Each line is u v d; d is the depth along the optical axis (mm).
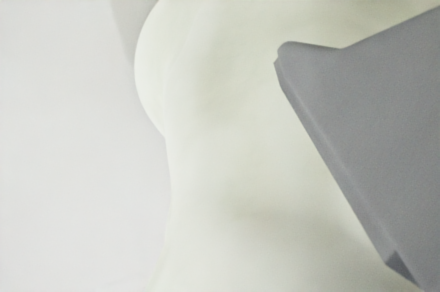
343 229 116
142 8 206
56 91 215
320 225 118
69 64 212
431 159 61
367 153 72
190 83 162
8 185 225
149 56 201
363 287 107
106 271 235
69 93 215
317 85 96
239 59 162
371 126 74
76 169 223
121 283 236
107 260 233
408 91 72
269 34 164
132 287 237
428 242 54
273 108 142
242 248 117
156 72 198
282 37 161
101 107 216
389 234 60
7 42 210
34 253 233
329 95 90
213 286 115
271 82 148
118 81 214
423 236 55
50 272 235
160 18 199
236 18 172
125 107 216
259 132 139
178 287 121
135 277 236
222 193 131
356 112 80
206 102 155
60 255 233
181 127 154
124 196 226
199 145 144
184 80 164
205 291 116
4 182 224
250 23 169
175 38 192
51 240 231
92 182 224
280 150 134
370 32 161
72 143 220
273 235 117
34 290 237
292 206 122
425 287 51
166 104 166
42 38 209
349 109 82
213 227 124
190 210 132
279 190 127
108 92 215
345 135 79
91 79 213
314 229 117
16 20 207
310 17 165
